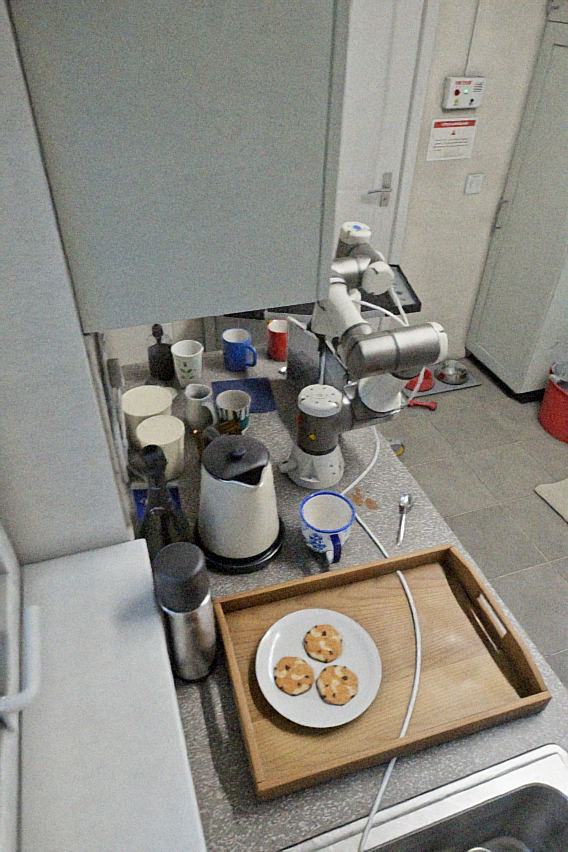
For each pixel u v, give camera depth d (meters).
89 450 0.770
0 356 0.651
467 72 2.416
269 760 0.826
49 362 0.675
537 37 2.422
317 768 0.787
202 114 0.591
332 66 0.605
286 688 0.894
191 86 0.573
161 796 0.624
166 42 0.544
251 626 0.991
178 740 0.669
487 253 3.023
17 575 0.819
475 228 2.903
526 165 2.659
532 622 2.060
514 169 2.724
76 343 0.671
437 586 1.064
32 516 0.807
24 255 0.594
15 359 0.659
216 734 0.861
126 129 0.577
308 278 0.748
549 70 2.434
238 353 1.571
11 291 0.612
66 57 0.527
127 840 0.592
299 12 0.564
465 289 3.122
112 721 0.683
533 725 0.882
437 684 0.919
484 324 3.172
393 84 2.351
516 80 2.505
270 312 2.228
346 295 1.059
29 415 0.709
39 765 0.645
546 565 2.257
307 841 0.756
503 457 2.746
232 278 0.713
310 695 0.894
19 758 0.653
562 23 2.321
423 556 1.082
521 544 2.336
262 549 1.083
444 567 1.098
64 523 0.834
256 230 0.685
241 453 0.985
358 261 1.109
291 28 0.570
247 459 1.001
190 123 0.593
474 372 3.311
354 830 0.767
